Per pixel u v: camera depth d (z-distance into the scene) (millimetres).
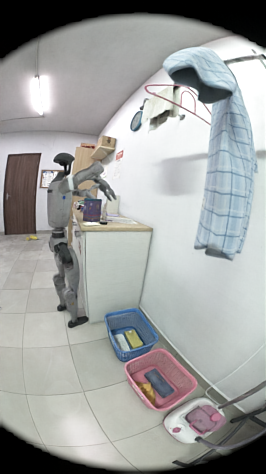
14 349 545
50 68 443
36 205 2856
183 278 804
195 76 88
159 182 968
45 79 618
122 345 857
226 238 194
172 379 608
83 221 947
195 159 671
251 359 361
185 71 86
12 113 1059
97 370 656
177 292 847
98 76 849
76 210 1515
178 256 841
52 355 659
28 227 2904
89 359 728
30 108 1173
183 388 559
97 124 2332
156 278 1042
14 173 2263
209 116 517
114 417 335
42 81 634
